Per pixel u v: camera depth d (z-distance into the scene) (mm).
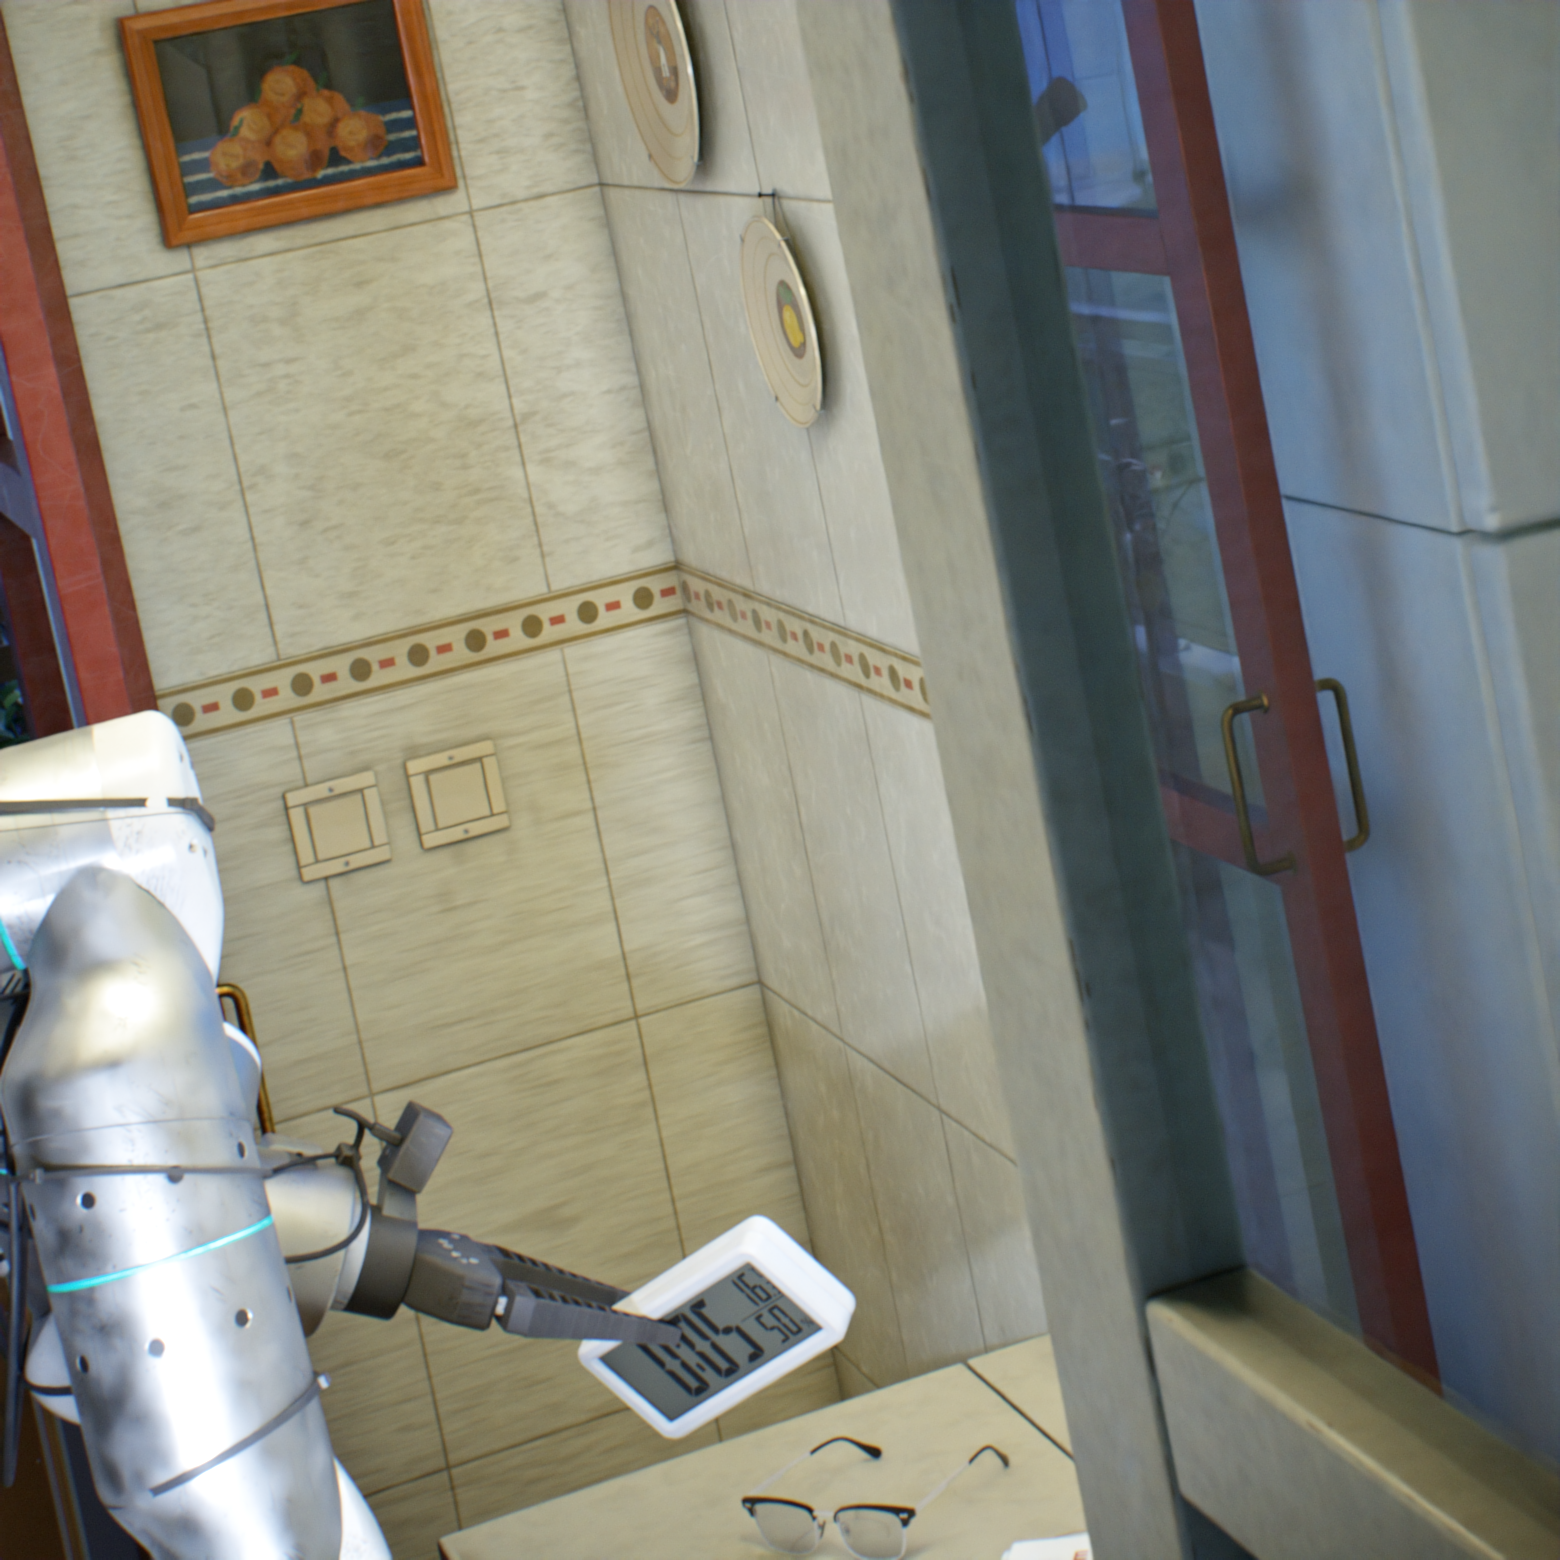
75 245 3438
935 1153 3271
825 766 3322
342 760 3550
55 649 3226
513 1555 2848
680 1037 3678
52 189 3428
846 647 3182
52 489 2951
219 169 3466
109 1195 1796
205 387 3484
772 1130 3715
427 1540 3631
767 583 3363
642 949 3659
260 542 3511
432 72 3507
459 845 3593
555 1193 3648
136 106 3430
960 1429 2910
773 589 3350
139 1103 1801
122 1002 1816
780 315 3120
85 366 3448
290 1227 2276
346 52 3491
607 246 3599
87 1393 1809
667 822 3658
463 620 3578
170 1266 1796
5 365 2935
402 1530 3622
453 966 3599
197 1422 1792
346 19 3487
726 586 3489
